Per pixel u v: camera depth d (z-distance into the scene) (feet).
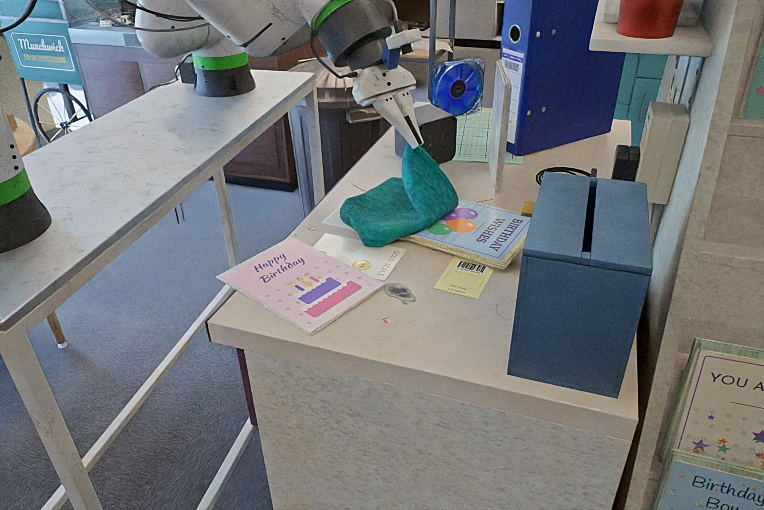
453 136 3.566
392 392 2.190
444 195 2.878
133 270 8.181
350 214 2.836
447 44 15.033
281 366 2.327
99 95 10.284
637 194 2.076
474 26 18.481
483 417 2.099
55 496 4.377
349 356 2.169
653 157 2.448
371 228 2.772
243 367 2.465
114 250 2.947
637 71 7.474
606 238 1.823
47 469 5.380
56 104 14.672
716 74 1.999
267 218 9.403
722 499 2.282
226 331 2.330
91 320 7.241
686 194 2.166
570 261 1.753
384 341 2.220
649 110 2.502
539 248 1.780
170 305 7.475
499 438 2.126
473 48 18.918
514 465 2.171
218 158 3.857
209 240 8.845
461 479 2.311
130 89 9.993
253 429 4.932
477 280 2.547
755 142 2.063
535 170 3.519
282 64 8.993
